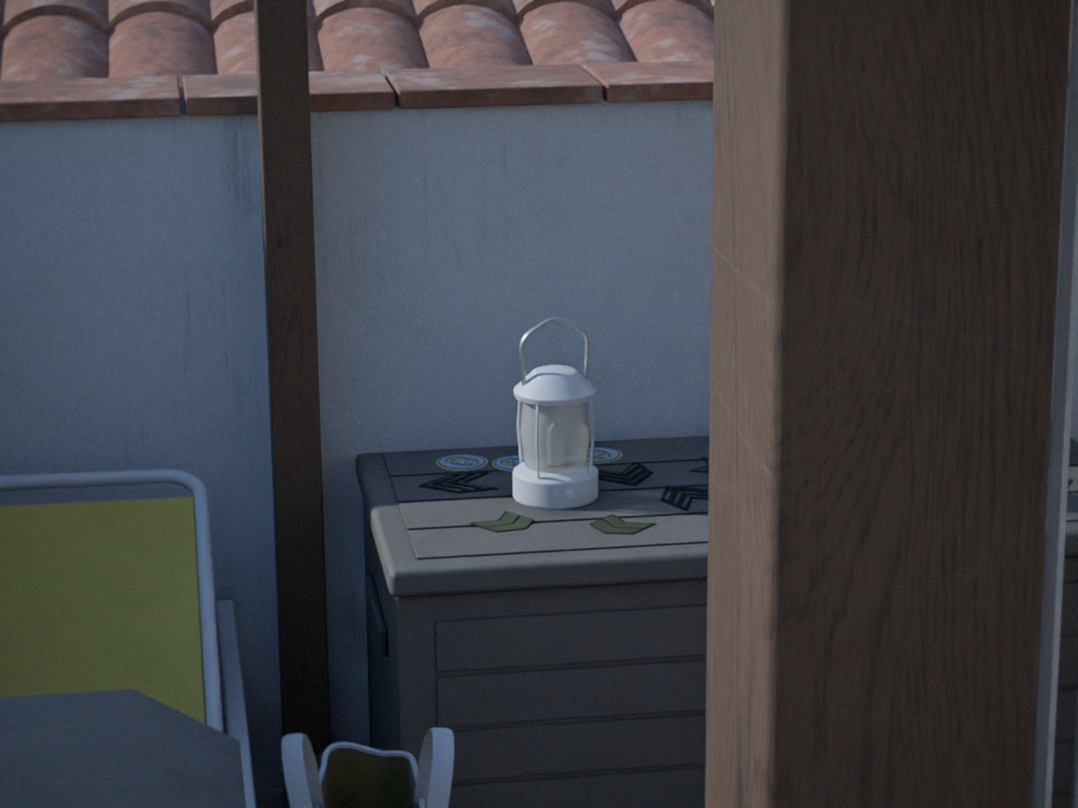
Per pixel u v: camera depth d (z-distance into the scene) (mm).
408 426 3742
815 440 587
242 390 3688
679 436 3813
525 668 3281
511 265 3700
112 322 3631
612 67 3793
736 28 600
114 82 3682
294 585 3650
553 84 3629
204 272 3632
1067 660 3397
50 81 3696
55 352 3630
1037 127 575
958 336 586
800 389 583
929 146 572
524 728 3301
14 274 3591
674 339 3770
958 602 604
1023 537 602
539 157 3663
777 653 601
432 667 3261
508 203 3674
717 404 642
